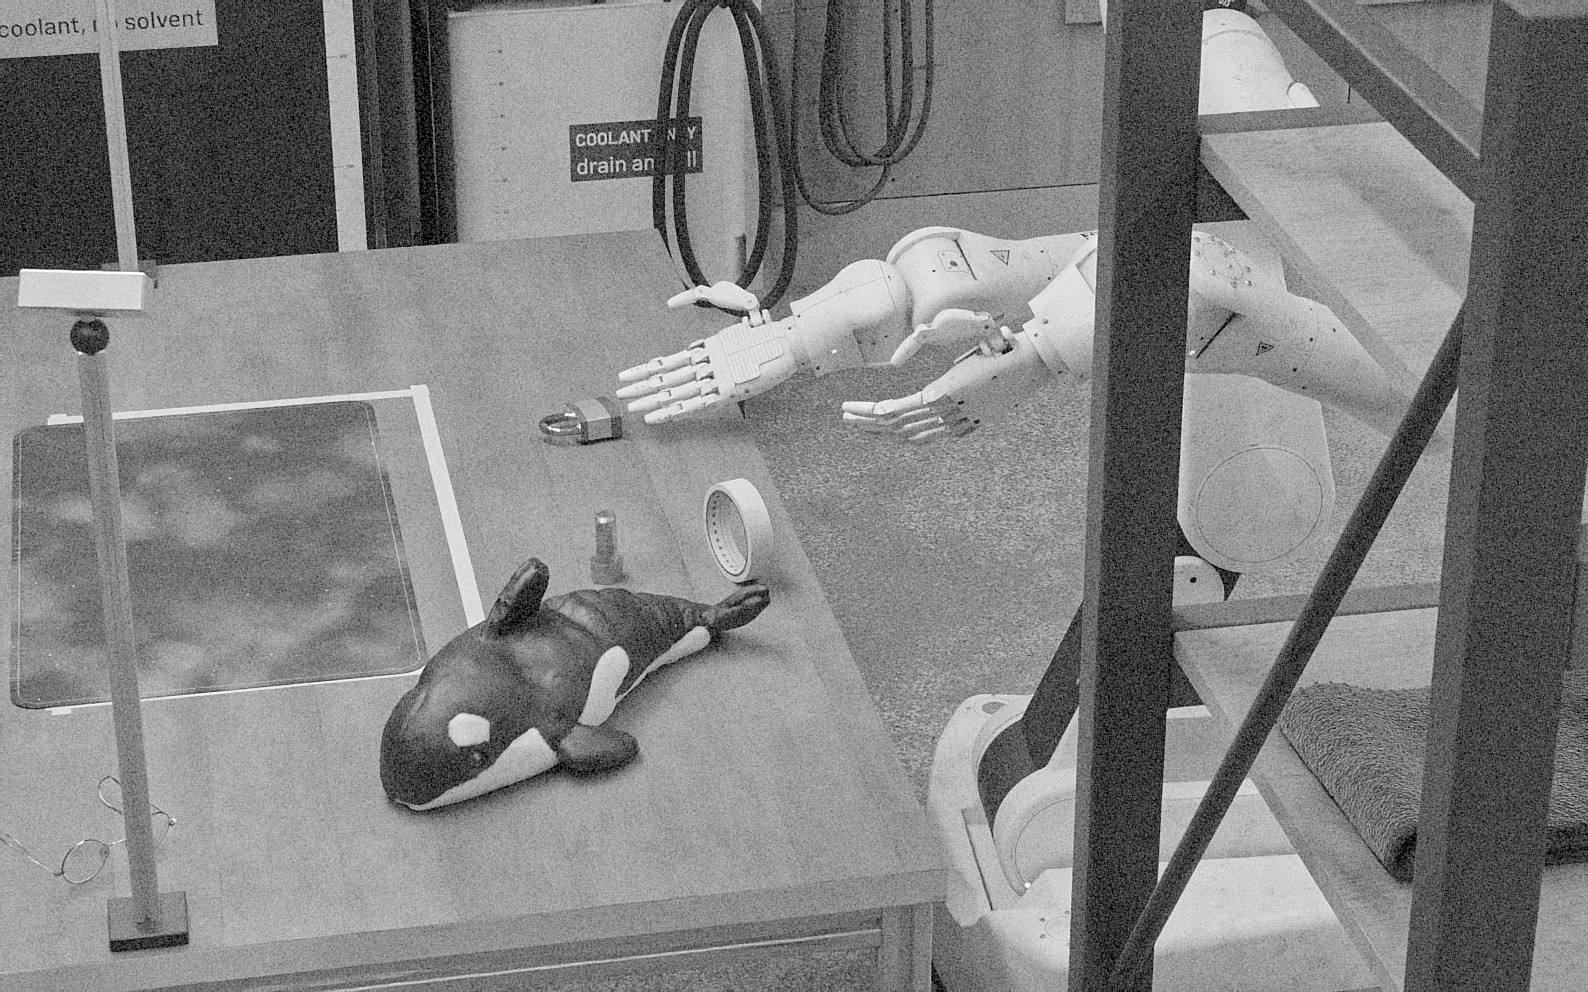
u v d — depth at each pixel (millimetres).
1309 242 1898
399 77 4838
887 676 4642
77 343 2398
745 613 2996
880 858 2711
